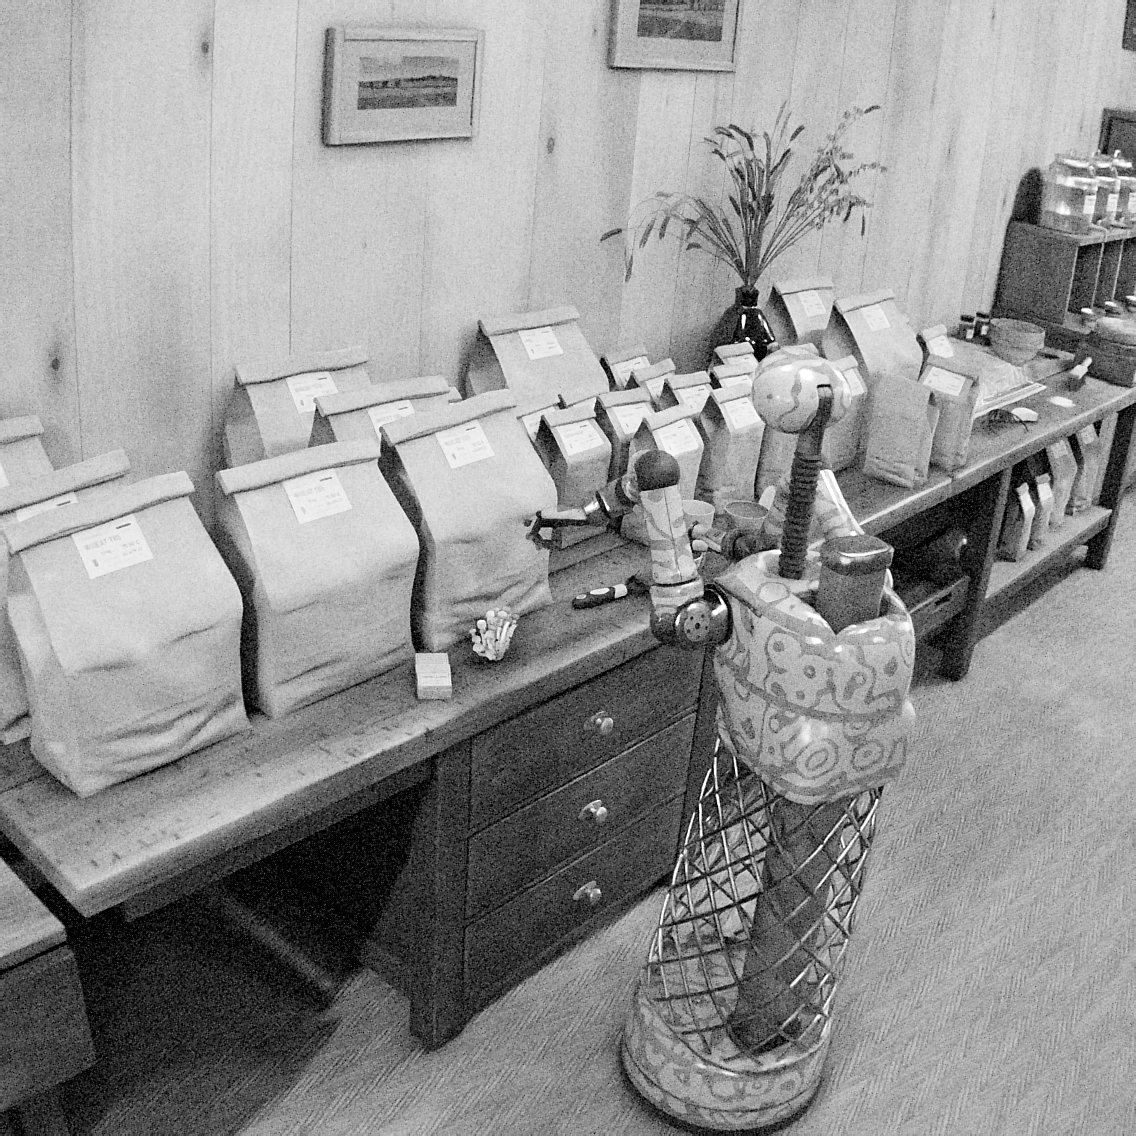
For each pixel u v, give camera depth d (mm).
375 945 2490
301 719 2064
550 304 3120
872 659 1870
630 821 2701
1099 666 4136
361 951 2530
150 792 1842
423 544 2232
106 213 2155
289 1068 2349
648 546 2797
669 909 2411
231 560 2047
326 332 2632
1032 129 4917
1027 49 4668
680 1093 2254
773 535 2376
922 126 4217
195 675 1892
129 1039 2360
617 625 2453
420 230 2727
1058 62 4927
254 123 2321
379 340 2749
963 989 2687
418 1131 2241
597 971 2685
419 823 2236
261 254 2442
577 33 2867
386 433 2214
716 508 2997
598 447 2745
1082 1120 2326
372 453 2179
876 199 4135
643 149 3181
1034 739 3681
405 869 2363
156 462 2421
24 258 2064
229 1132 2184
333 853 2522
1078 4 4924
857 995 2660
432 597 2275
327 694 2123
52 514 1772
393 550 2151
